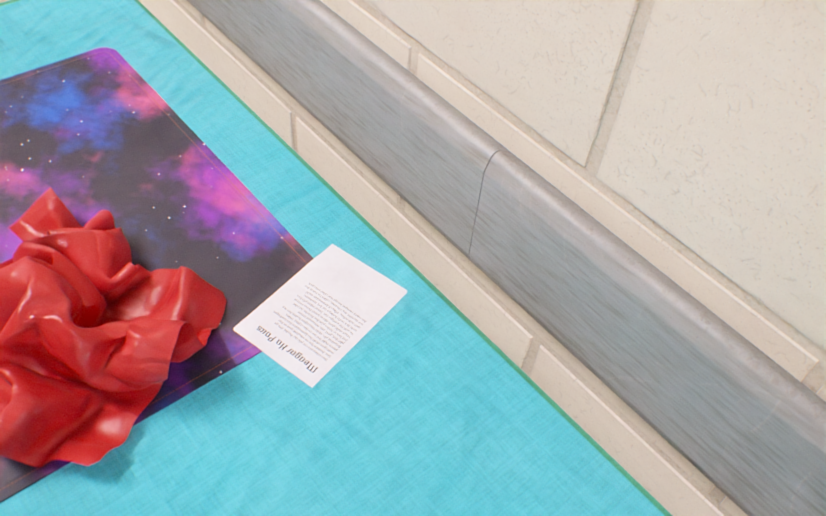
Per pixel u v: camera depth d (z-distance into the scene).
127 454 0.555
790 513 0.527
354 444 0.576
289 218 0.719
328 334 0.637
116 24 0.894
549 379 0.741
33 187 0.714
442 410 0.601
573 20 0.515
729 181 0.477
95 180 0.727
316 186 0.750
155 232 0.692
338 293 0.664
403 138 0.693
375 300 0.665
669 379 0.561
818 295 0.465
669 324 0.535
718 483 0.572
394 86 0.672
